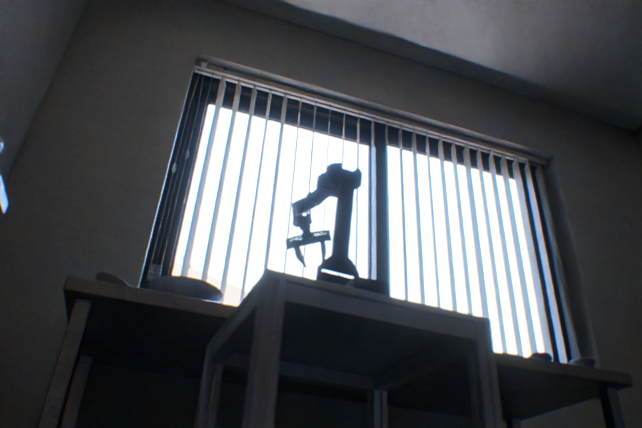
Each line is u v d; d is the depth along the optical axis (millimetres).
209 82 2833
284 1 2796
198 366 1773
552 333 2723
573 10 2734
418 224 2726
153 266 2101
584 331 2685
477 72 3302
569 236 2942
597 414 2393
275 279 985
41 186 2106
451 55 3205
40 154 2173
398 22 2865
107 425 1762
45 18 2071
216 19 2892
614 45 2898
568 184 3133
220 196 2441
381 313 1028
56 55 2349
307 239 1778
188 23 2811
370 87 3006
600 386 1727
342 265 1313
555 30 2844
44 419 1186
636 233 3111
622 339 2665
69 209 2096
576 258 2854
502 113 3270
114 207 2161
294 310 1101
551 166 3220
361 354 1308
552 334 2720
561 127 3394
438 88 3193
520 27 2843
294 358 1362
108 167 2242
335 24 3068
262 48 2891
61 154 2203
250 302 1042
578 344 2703
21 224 2005
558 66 3045
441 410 2086
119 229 2121
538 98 3451
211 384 1285
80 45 2515
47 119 2263
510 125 3236
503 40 2920
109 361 1790
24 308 1861
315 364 1394
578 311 2755
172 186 2450
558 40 2896
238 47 2837
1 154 1941
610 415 1684
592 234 2983
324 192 1535
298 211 1672
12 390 1724
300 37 3032
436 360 1199
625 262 2955
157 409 1836
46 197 2090
